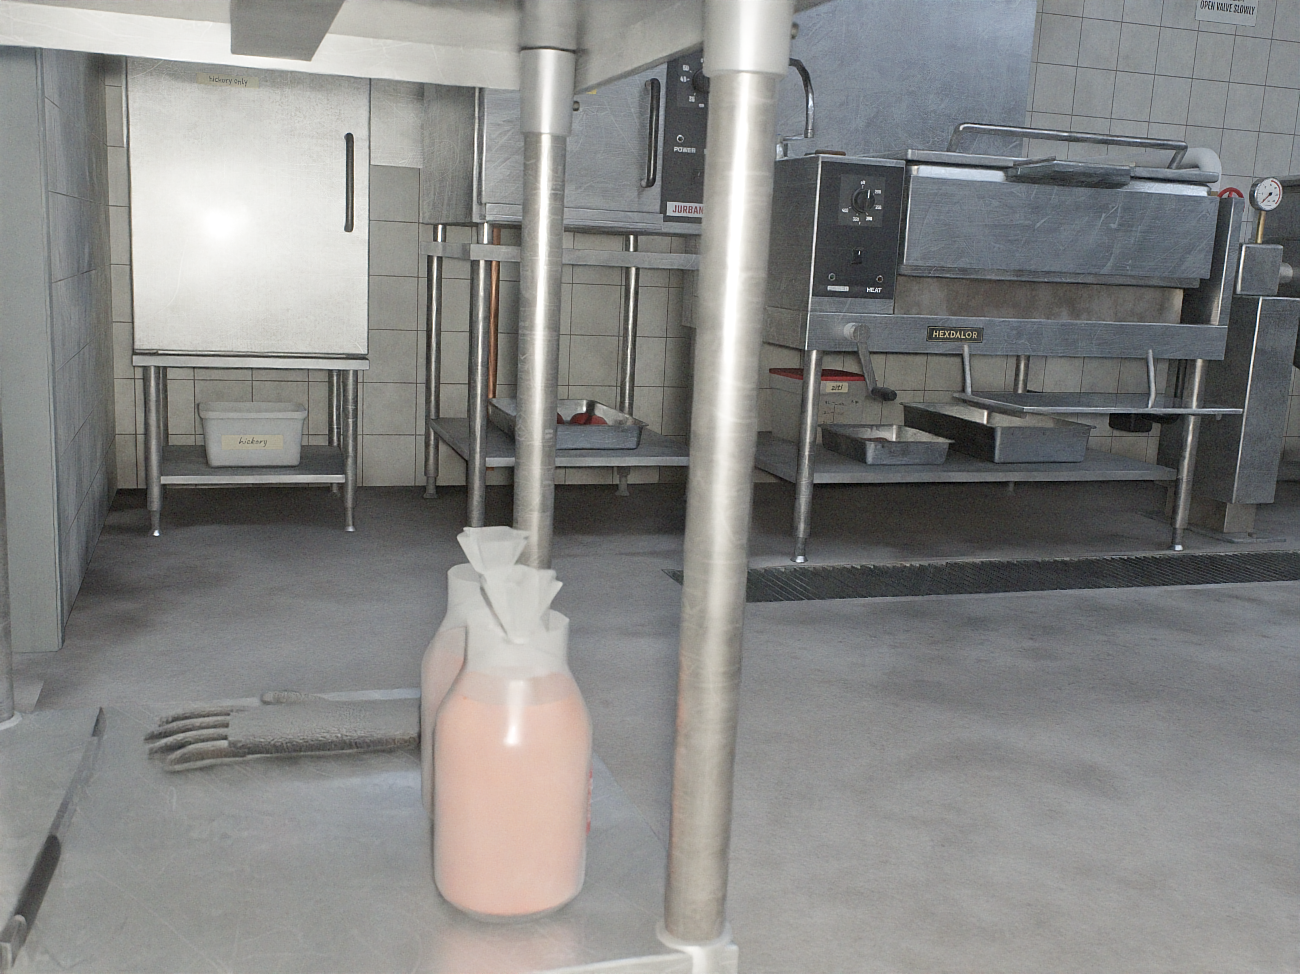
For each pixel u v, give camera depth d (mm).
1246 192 4472
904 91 3998
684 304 3677
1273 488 3567
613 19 1038
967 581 2951
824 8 3868
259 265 2908
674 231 2974
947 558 3166
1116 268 3158
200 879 914
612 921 883
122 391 3475
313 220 2926
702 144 2954
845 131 3963
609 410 3446
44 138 2033
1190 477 3348
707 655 818
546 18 1048
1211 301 3278
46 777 1070
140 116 2778
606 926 876
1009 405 2830
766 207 776
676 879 852
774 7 745
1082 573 3082
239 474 3051
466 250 2866
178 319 2877
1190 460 3339
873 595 2793
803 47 3871
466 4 1005
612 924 879
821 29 3878
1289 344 3491
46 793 1041
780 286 3050
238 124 2840
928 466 3255
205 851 955
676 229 2974
